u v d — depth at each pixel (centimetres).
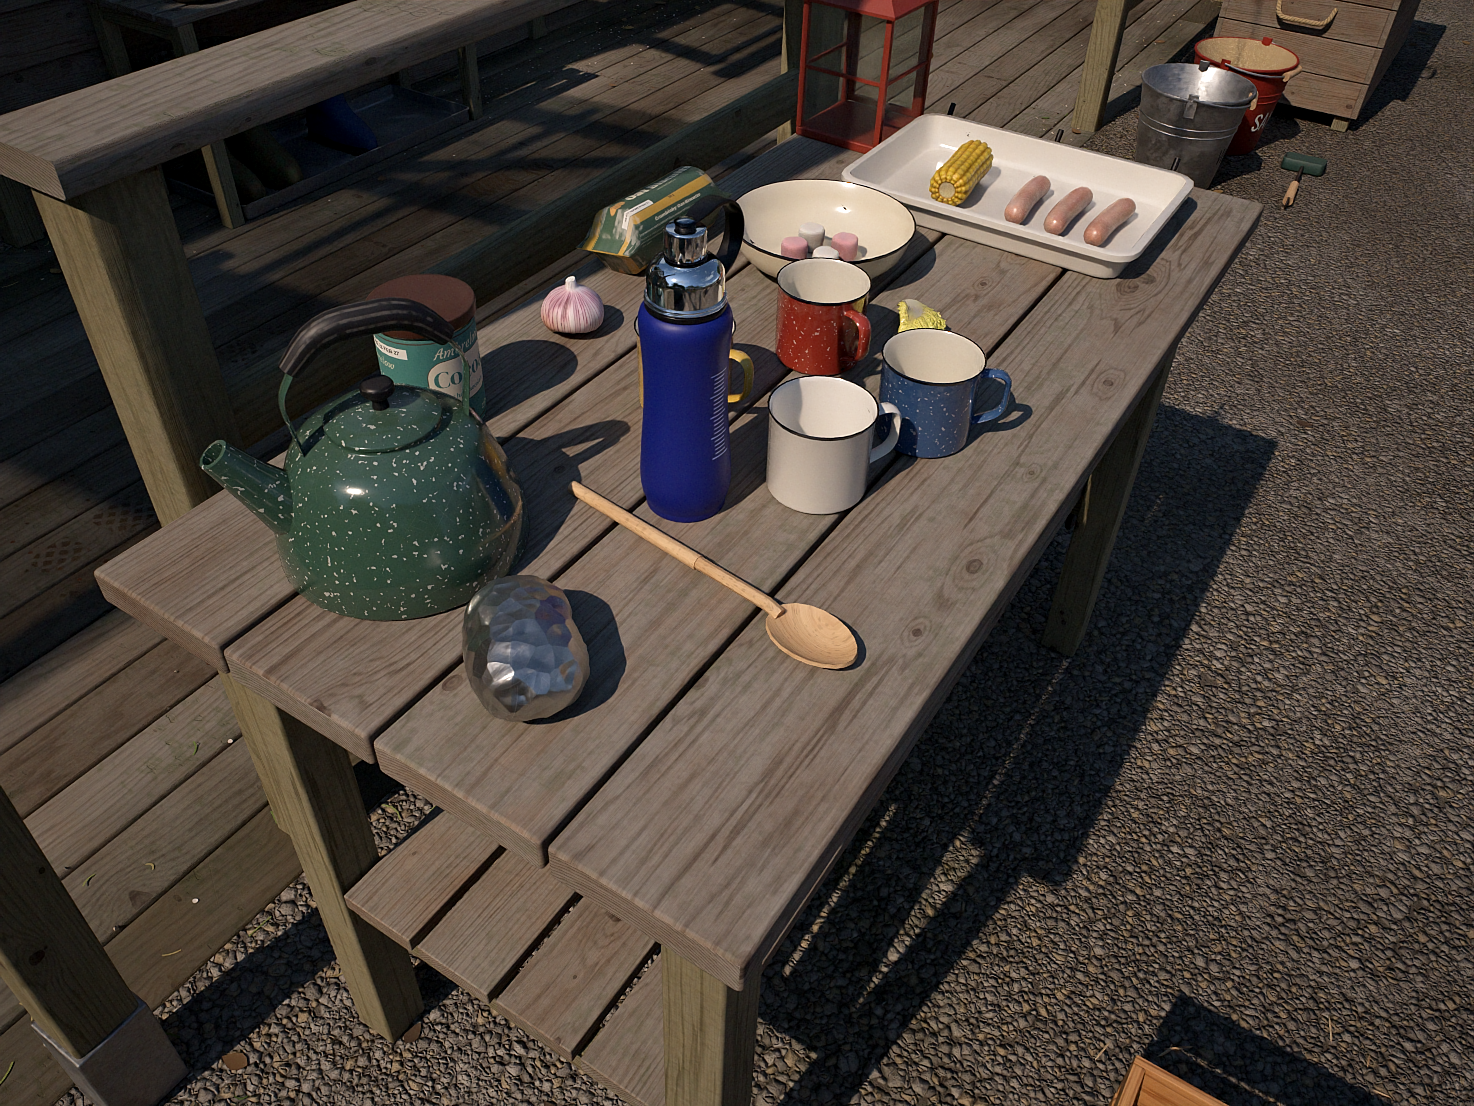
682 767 74.5
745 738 76.5
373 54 110.4
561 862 69.6
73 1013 113.6
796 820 71.7
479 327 256.1
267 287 266.8
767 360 111.5
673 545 88.5
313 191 305.1
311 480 80.1
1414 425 237.8
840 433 97.8
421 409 82.5
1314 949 147.8
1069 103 369.4
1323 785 167.5
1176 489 219.3
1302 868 156.8
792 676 80.7
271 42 110.1
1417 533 211.5
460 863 116.9
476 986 107.1
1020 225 126.1
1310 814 163.6
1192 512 214.2
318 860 111.8
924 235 132.5
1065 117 360.4
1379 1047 138.2
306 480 80.3
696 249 79.4
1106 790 165.8
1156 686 181.2
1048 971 144.5
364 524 79.6
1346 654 187.6
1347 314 271.8
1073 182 143.8
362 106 347.4
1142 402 153.7
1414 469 226.3
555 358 110.7
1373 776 169.0
